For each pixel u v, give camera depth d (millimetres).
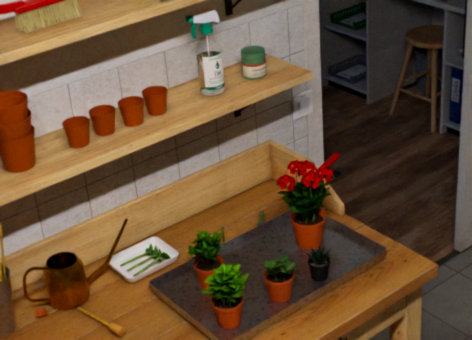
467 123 3572
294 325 2141
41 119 2202
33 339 2166
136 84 2350
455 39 4679
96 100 2287
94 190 2383
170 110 2293
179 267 2339
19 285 2308
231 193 2692
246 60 2408
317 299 2224
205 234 2245
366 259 2357
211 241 2251
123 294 2302
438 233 4038
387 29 5180
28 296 2217
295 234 2417
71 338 2159
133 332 2162
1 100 2039
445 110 4844
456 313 3528
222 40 2487
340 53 5583
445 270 3786
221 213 2622
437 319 3504
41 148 2151
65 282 2220
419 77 5356
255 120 2679
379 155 4734
